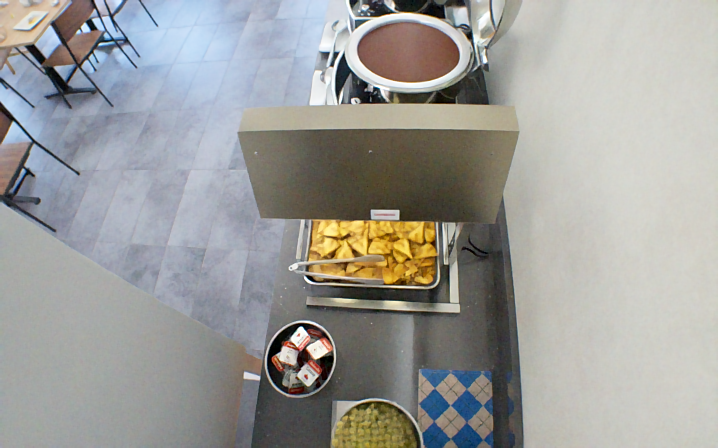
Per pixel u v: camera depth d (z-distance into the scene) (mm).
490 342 934
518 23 869
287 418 875
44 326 359
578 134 591
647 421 374
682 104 343
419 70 982
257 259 2094
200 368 748
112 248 2169
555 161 684
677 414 329
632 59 428
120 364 492
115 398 476
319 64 1426
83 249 2176
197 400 730
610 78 485
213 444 797
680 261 349
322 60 1437
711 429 285
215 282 2043
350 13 1263
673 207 363
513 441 748
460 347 933
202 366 757
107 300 469
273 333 971
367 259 950
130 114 2688
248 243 2141
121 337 497
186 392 685
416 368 916
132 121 2651
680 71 342
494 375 897
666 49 361
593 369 509
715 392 286
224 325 1932
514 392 786
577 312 576
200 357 749
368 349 942
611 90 484
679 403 329
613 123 484
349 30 1392
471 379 894
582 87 570
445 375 902
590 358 522
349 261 959
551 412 630
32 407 335
